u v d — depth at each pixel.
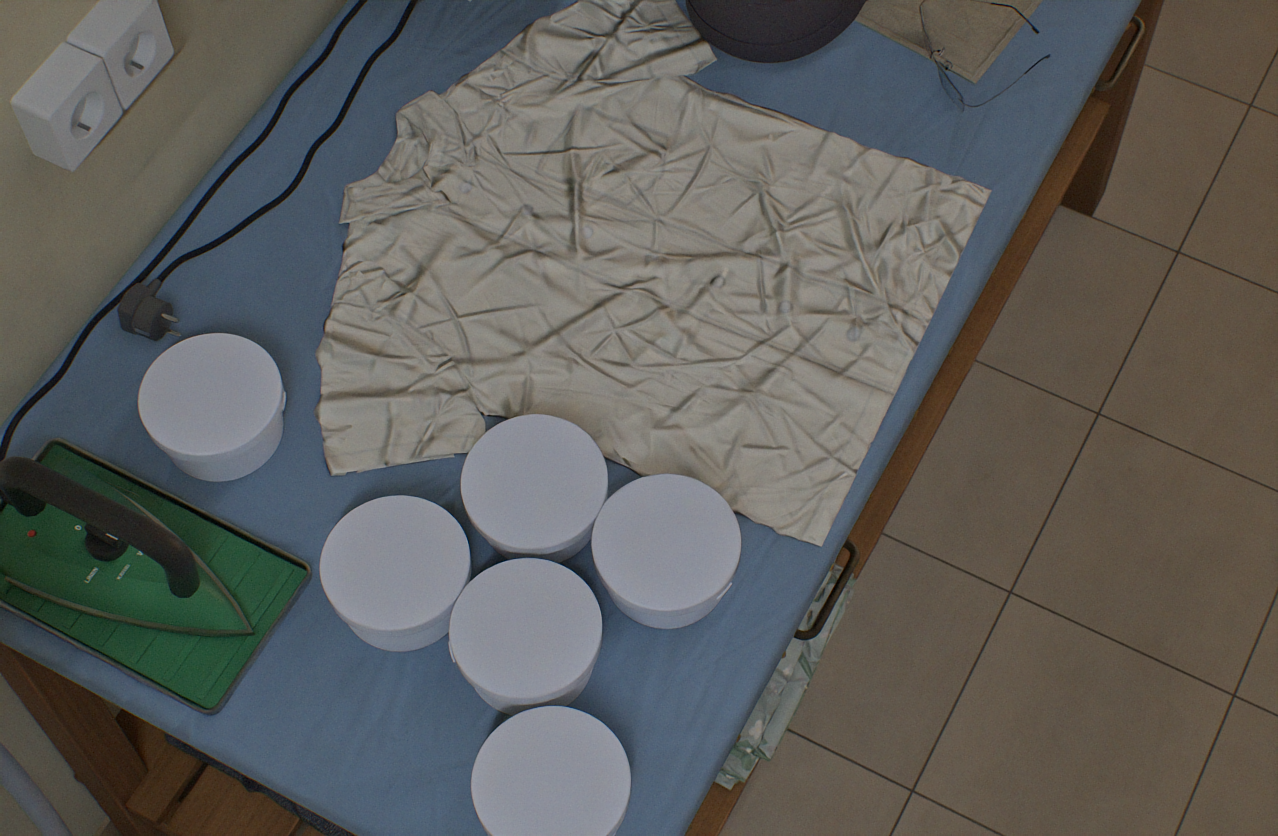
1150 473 2.618
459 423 1.709
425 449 1.693
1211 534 2.572
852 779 2.405
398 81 1.909
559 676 1.521
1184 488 2.606
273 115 1.882
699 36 1.928
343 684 1.592
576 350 1.747
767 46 1.881
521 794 1.471
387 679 1.594
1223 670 2.475
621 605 1.597
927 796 2.394
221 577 1.634
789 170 1.848
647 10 1.948
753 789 2.399
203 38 1.779
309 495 1.679
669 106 1.888
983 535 2.573
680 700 1.583
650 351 1.745
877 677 2.473
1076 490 2.606
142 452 1.702
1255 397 2.677
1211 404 2.671
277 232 1.819
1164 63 2.975
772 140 1.867
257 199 1.838
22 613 1.612
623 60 1.914
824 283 1.779
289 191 1.836
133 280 1.786
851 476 1.681
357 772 1.554
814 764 2.415
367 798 1.543
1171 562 2.552
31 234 1.663
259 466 1.686
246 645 1.603
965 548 2.563
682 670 1.596
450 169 1.843
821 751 2.424
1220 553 2.558
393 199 1.811
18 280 1.674
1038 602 2.524
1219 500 2.597
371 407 1.716
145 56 1.650
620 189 1.837
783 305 1.765
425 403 1.717
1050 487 2.608
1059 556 2.557
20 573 1.606
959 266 1.795
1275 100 2.937
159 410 1.643
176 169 1.830
